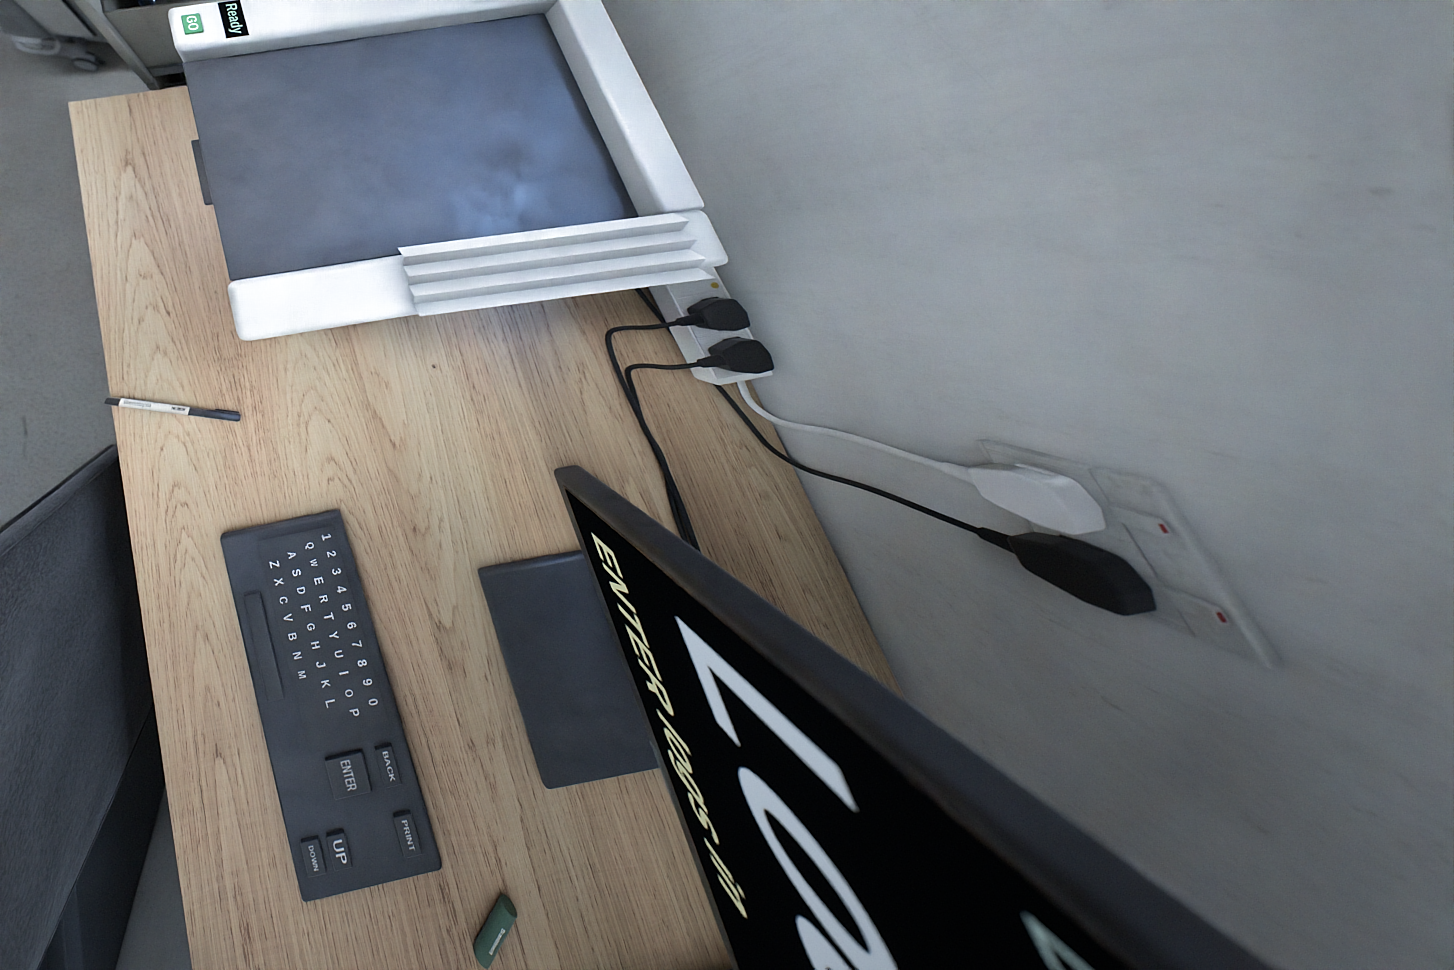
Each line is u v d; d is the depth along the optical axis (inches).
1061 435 12.38
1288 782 10.40
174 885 27.85
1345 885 10.05
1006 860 5.72
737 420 20.50
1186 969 4.62
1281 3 8.43
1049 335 12.14
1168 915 4.94
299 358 21.29
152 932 25.96
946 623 16.10
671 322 19.64
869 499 17.52
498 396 20.81
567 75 16.65
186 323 21.73
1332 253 8.55
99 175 23.67
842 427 17.80
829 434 17.30
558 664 17.80
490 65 16.78
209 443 20.38
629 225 13.79
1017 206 12.11
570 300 21.90
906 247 14.54
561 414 20.60
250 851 16.84
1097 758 13.30
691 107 20.58
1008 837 5.73
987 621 14.96
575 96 16.43
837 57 15.01
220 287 22.15
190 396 20.89
